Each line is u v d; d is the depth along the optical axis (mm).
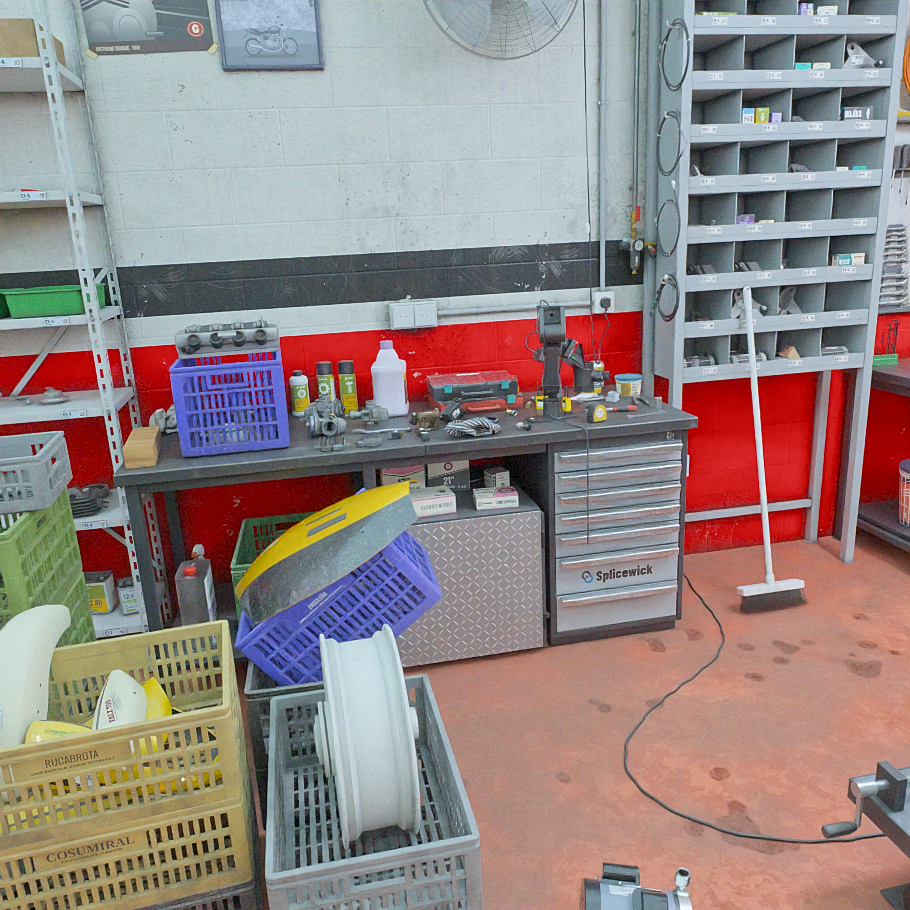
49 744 1482
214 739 1757
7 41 2347
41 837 1525
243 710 2675
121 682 1746
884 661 2773
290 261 3033
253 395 2561
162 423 2883
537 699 2653
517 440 2667
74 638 2300
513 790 2228
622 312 3357
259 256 3006
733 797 2157
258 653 2121
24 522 2018
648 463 2835
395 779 1588
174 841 1615
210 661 1937
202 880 1648
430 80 2962
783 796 2152
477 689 2728
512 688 2724
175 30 2752
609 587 2931
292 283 3056
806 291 3313
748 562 3626
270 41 2814
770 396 3606
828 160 3098
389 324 3173
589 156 3155
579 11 3003
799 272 3148
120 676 1767
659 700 2613
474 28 2776
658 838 2027
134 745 1531
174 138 2842
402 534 2364
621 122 3145
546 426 2759
